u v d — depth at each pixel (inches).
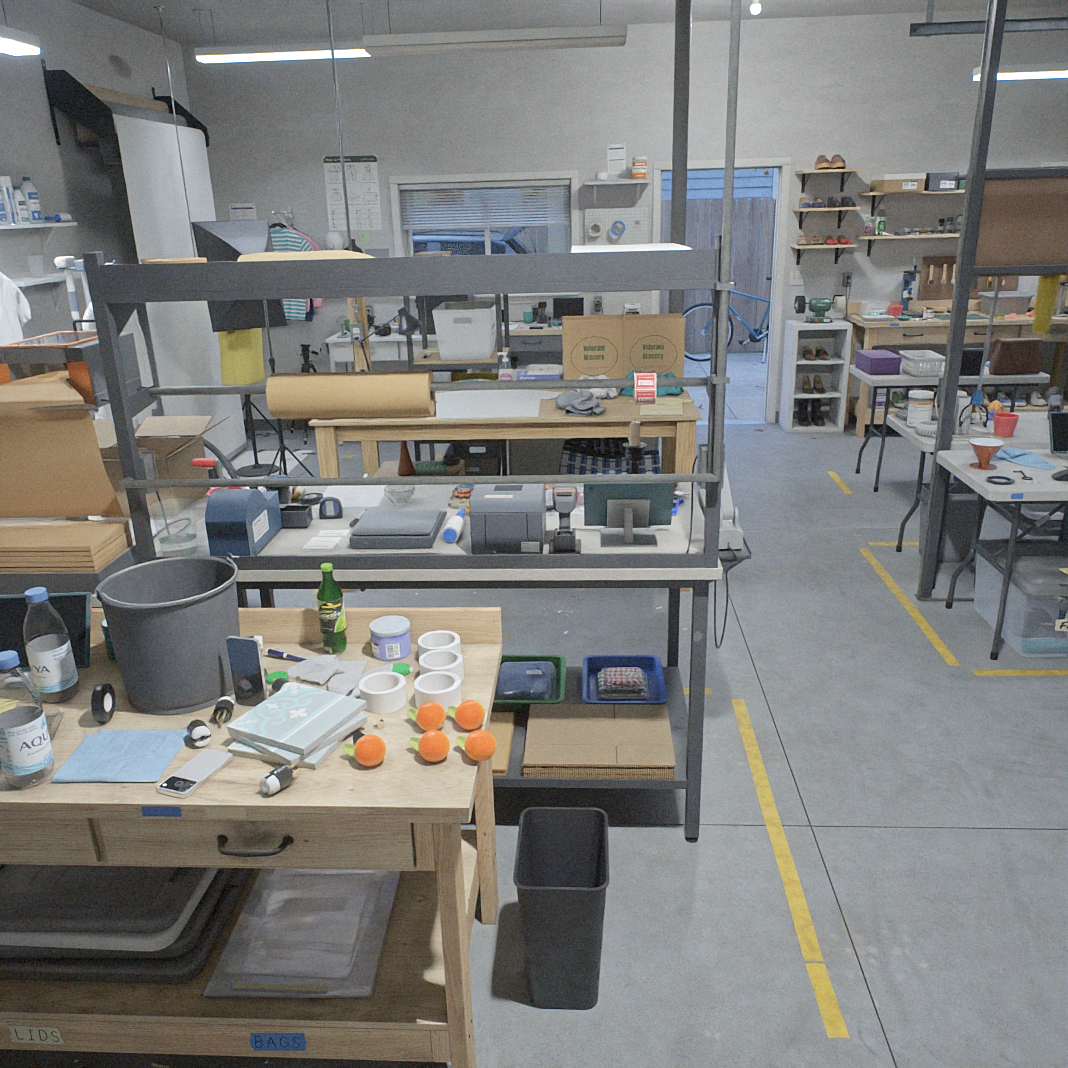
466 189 292.64
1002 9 140.55
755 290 438.18
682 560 96.77
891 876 103.59
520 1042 84.50
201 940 82.93
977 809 114.33
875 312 283.57
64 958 81.38
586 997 86.96
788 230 289.91
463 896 74.14
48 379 98.01
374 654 88.11
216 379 272.67
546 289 88.27
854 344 296.59
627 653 156.22
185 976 80.03
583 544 104.63
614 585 99.61
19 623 86.30
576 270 87.65
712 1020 86.16
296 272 89.22
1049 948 93.16
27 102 204.70
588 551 102.50
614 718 116.44
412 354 206.57
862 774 121.88
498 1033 85.48
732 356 441.87
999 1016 85.68
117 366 93.46
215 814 67.57
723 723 134.63
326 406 98.93
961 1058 81.66
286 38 278.67
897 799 116.66
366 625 90.71
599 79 278.57
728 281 85.39
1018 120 275.77
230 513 100.54
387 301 304.50
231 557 83.51
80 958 81.32
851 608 170.58
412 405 98.36
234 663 79.22
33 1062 83.96
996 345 225.63
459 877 72.00
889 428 299.08
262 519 105.35
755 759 125.78
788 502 230.26
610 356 193.27
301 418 104.16
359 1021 75.74
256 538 103.43
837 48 272.13
